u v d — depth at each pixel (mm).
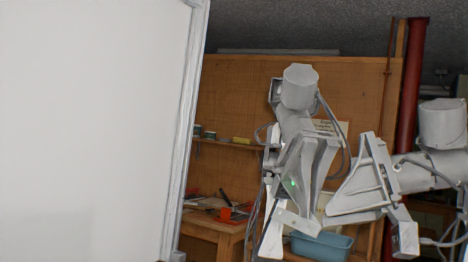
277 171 573
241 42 3217
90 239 909
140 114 1023
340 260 1738
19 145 721
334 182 2262
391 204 470
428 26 2234
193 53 1179
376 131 2174
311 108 652
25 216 748
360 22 2323
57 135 795
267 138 875
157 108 1086
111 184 953
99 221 929
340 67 2303
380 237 2117
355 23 2353
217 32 2998
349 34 2594
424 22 2116
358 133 2220
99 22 863
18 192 730
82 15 819
